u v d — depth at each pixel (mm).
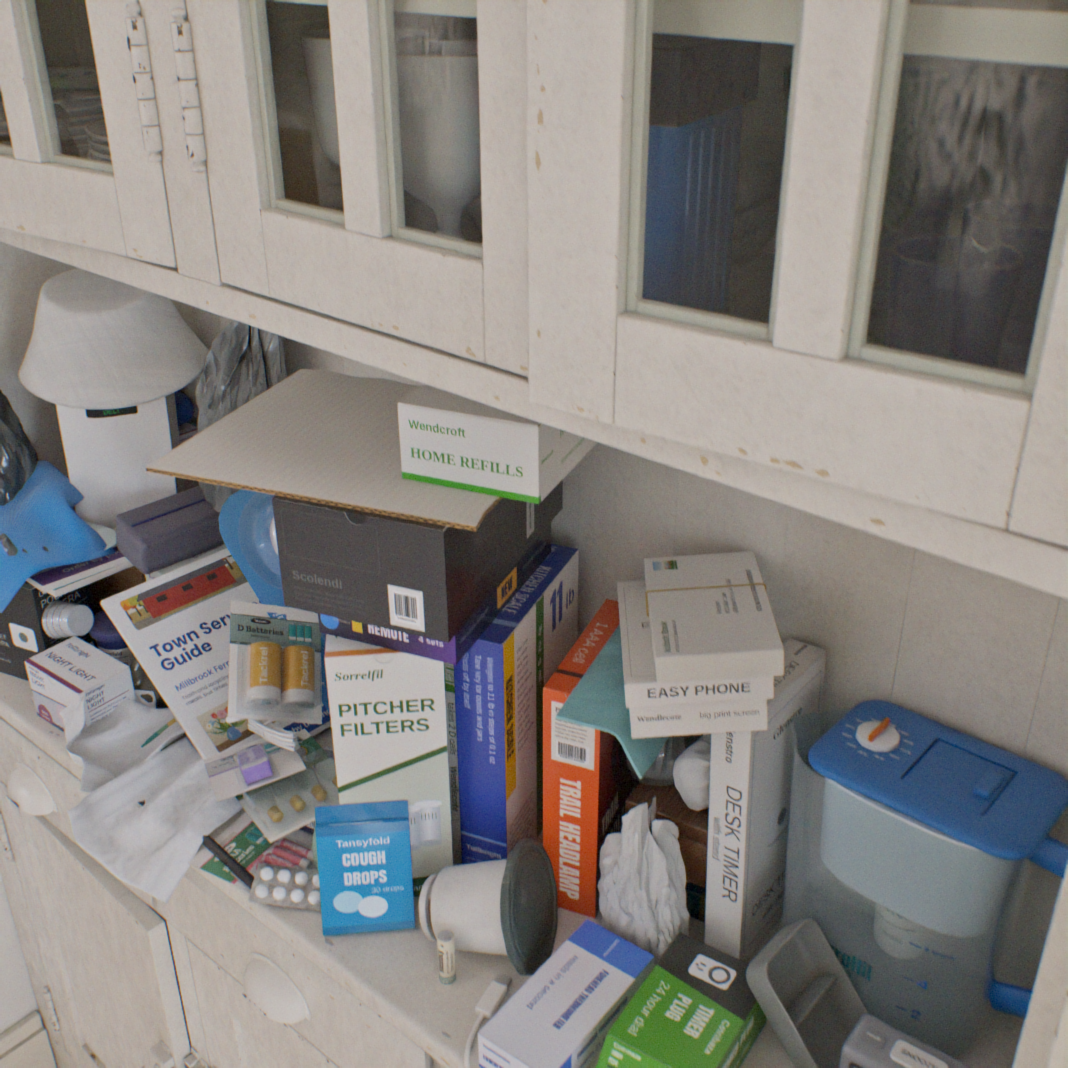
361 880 1046
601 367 599
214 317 1429
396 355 737
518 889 999
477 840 1099
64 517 1339
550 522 1107
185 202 826
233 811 1192
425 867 1086
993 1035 968
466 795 1079
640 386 590
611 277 575
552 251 589
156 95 803
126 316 1302
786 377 542
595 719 940
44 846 1515
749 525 1014
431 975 1022
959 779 882
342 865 1043
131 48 785
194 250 839
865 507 557
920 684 958
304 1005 1120
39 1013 1854
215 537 1384
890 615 953
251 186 772
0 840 1657
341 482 944
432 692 999
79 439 1364
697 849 1020
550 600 1079
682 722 897
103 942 1505
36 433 1528
